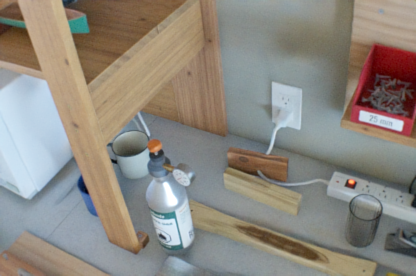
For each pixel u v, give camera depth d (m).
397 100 0.753
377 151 0.992
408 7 0.717
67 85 0.680
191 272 0.869
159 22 0.809
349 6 0.815
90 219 1.038
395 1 0.723
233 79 1.080
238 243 0.950
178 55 0.942
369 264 0.851
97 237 0.998
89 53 0.756
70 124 0.748
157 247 0.964
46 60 0.667
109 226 0.927
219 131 1.189
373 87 0.797
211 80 1.089
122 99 0.818
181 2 0.860
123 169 1.104
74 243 0.991
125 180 1.119
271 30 0.939
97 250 0.972
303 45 0.922
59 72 0.669
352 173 1.056
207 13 0.969
